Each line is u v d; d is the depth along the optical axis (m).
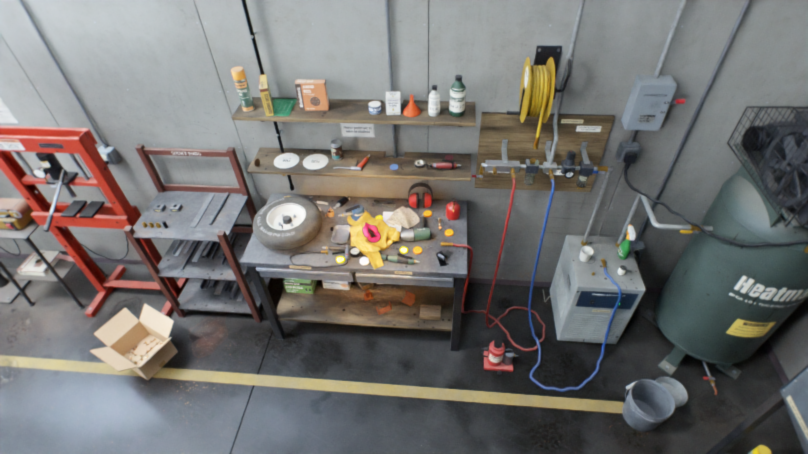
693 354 2.860
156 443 2.835
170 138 2.931
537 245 3.296
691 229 2.470
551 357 3.171
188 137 2.912
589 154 2.702
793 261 2.188
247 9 2.274
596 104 2.500
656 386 2.795
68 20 2.445
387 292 3.328
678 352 2.995
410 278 2.671
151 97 2.731
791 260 2.188
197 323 3.454
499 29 2.271
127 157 3.075
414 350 3.240
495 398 2.976
